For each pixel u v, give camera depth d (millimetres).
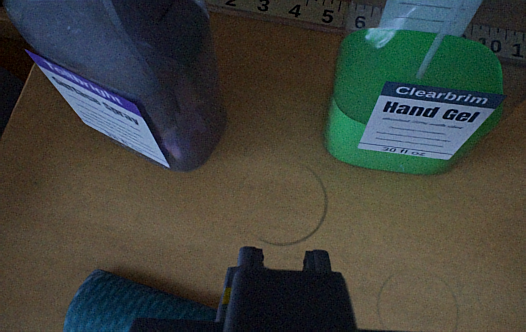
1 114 575
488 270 331
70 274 336
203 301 329
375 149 314
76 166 362
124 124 294
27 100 381
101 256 340
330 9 394
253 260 220
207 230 344
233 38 395
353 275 332
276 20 395
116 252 341
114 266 338
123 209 351
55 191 356
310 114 372
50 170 362
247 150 363
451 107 252
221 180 356
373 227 342
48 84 385
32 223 349
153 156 330
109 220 348
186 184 356
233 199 351
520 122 365
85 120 338
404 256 335
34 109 378
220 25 400
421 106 255
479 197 347
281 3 397
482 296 325
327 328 117
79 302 303
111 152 365
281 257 337
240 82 382
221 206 350
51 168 362
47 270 338
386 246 338
